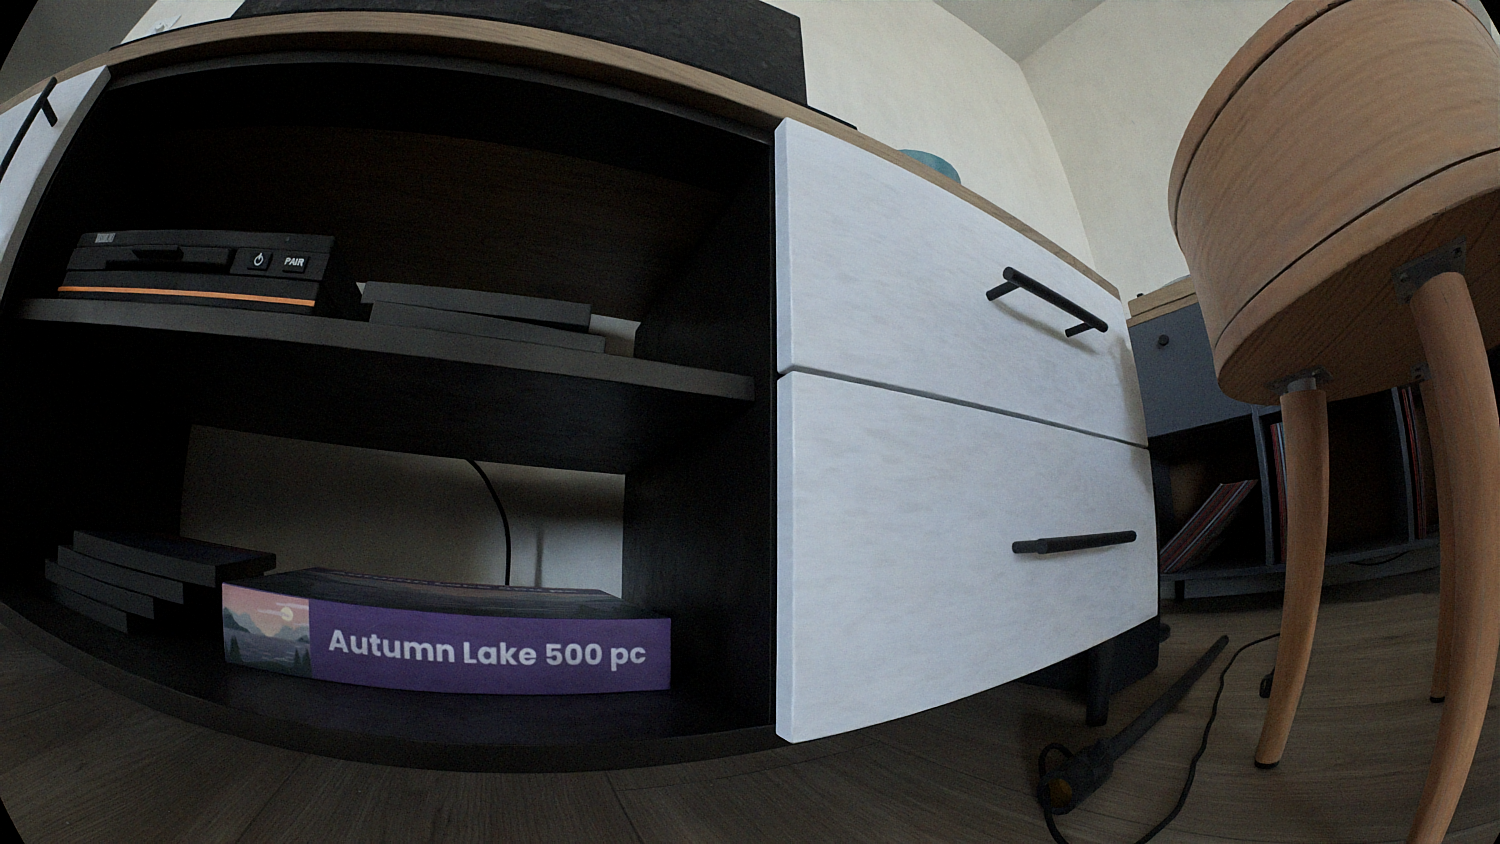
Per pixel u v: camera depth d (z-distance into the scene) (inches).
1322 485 9.30
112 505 7.79
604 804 13.86
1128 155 56.26
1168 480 49.27
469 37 8.79
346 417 13.19
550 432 15.18
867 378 11.75
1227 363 10.17
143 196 7.24
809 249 11.73
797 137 12.47
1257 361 9.74
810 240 11.81
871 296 12.36
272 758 9.80
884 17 53.00
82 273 4.08
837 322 11.65
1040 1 58.43
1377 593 19.64
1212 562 40.62
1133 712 18.11
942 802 13.80
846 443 11.07
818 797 15.11
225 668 6.26
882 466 11.42
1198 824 7.88
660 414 13.06
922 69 52.98
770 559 10.63
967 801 13.57
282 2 12.32
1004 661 12.28
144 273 5.55
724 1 26.42
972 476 12.83
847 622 10.21
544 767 7.58
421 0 16.72
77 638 2.87
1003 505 13.26
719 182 14.69
